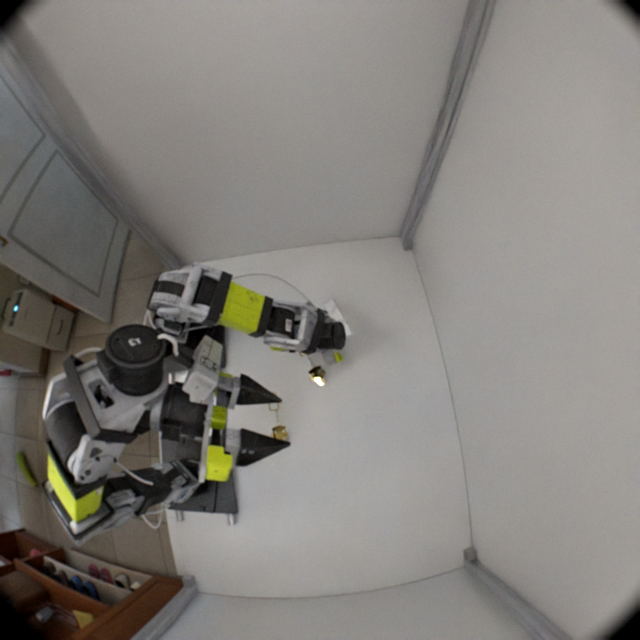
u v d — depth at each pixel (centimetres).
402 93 38.8
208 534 52.1
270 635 31.1
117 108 31.1
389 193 64.7
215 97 35.5
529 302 34.0
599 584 12.5
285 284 77.8
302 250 82.0
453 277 57.8
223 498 54.0
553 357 29.6
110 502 24.0
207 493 53.6
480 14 21.3
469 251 49.2
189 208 59.3
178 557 49.0
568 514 22.6
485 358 47.9
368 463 59.3
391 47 30.4
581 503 20.8
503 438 41.6
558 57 15.6
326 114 42.5
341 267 79.4
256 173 53.7
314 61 32.4
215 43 26.6
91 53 20.3
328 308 59.2
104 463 17.4
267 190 59.1
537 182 27.5
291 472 58.9
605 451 19.1
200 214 62.1
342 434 62.2
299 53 30.8
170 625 29.2
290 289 77.1
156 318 53.9
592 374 22.5
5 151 60.3
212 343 28.7
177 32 23.1
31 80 17.8
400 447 60.4
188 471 50.3
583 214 21.4
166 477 41.0
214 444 25.4
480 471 49.3
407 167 56.7
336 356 61.9
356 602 41.8
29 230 84.8
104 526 21.5
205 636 28.2
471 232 47.2
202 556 49.4
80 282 125.1
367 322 72.8
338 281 77.7
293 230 74.7
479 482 49.3
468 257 50.0
